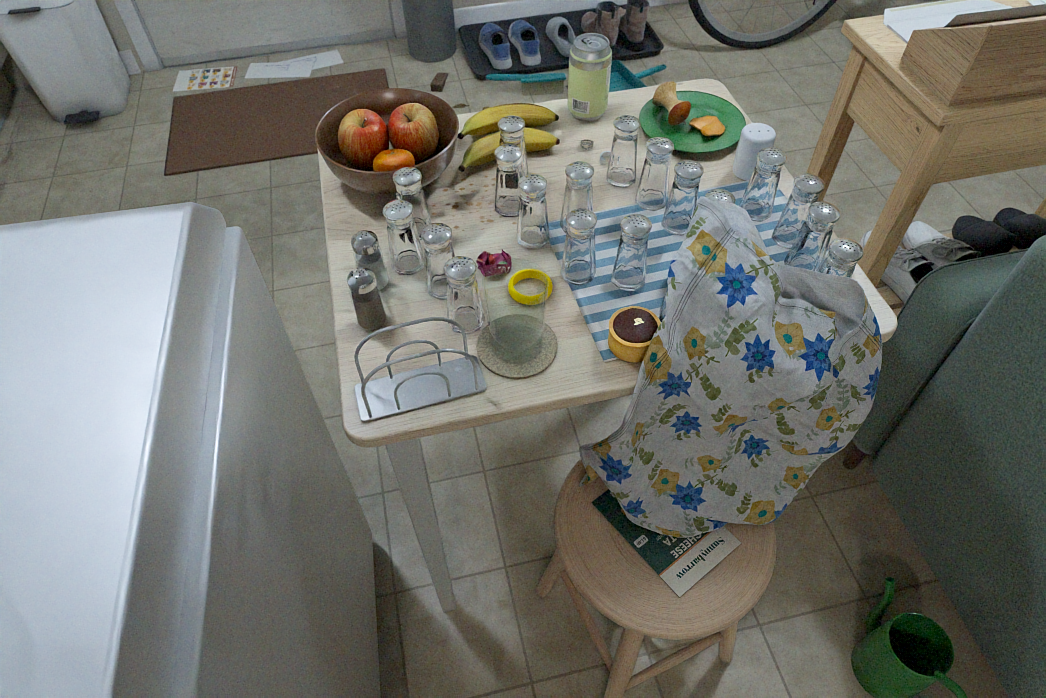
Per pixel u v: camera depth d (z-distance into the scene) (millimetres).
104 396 555
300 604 826
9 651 438
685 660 1347
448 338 887
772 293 836
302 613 829
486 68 2635
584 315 904
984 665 1333
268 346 856
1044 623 1041
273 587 731
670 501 1000
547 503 1552
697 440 946
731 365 842
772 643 1363
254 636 651
